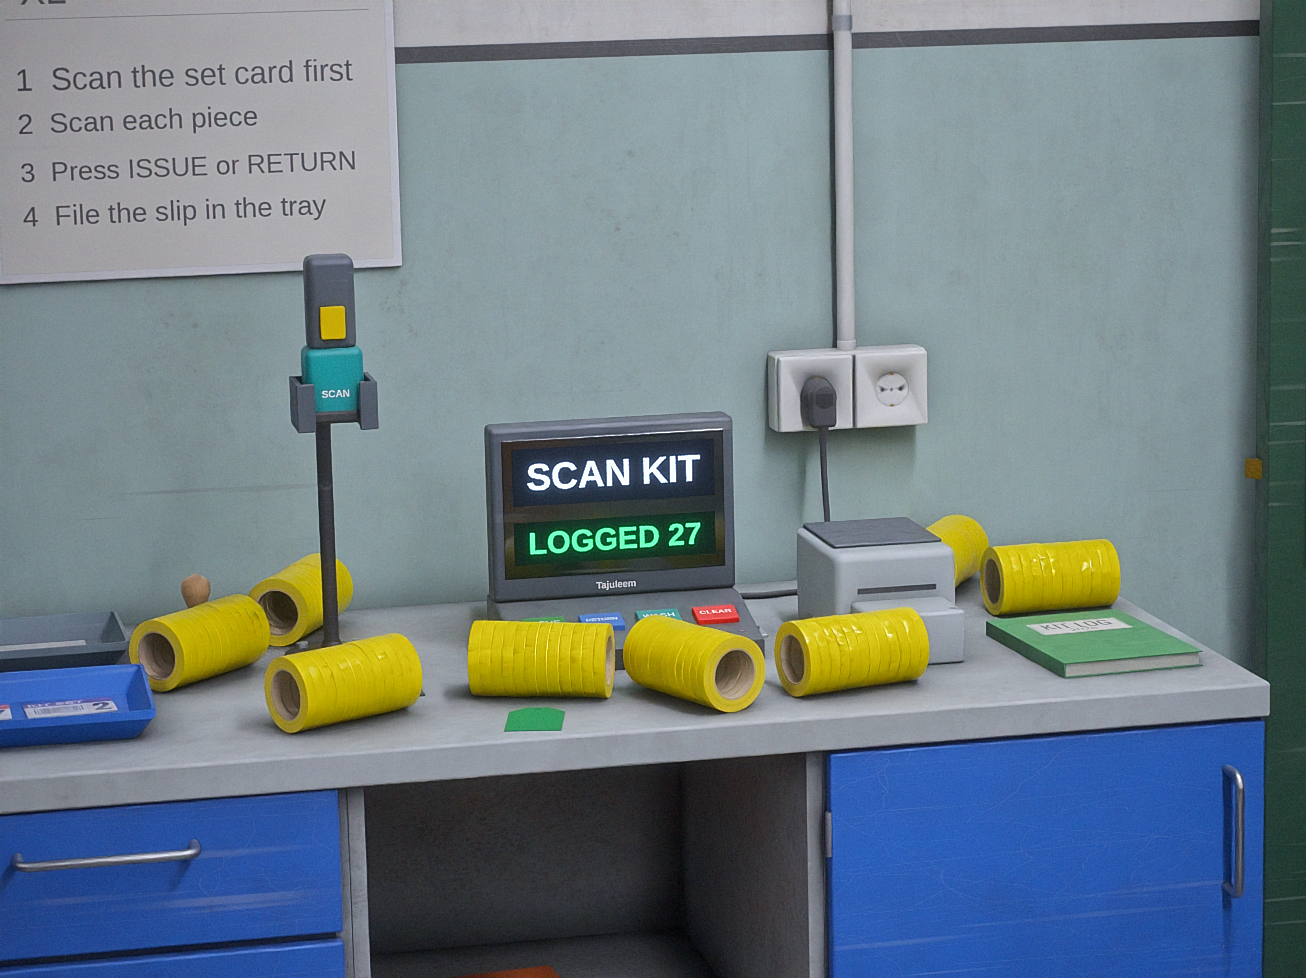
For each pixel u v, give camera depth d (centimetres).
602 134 366.0
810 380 370.0
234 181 357.5
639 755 312.4
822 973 322.7
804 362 370.0
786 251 372.7
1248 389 387.2
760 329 373.6
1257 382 373.6
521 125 364.0
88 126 353.2
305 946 309.3
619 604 345.2
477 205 364.4
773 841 333.9
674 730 312.7
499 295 366.6
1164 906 327.1
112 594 363.1
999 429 381.6
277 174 358.3
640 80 365.9
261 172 357.9
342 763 306.4
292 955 309.1
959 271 377.4
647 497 346.5
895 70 371.8
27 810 301.0
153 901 305.4
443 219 363.9
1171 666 331.6
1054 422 382.9
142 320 358.8
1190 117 380.1
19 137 351.9
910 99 372.8
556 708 320.9
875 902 320.5
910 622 325.7
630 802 377.5
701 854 368.2
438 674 336.1
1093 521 385.9
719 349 373.0
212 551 364.7
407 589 370.0
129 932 305.5
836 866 319.1
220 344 361.0
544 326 368.3
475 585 371.6
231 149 356.8
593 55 364.3
